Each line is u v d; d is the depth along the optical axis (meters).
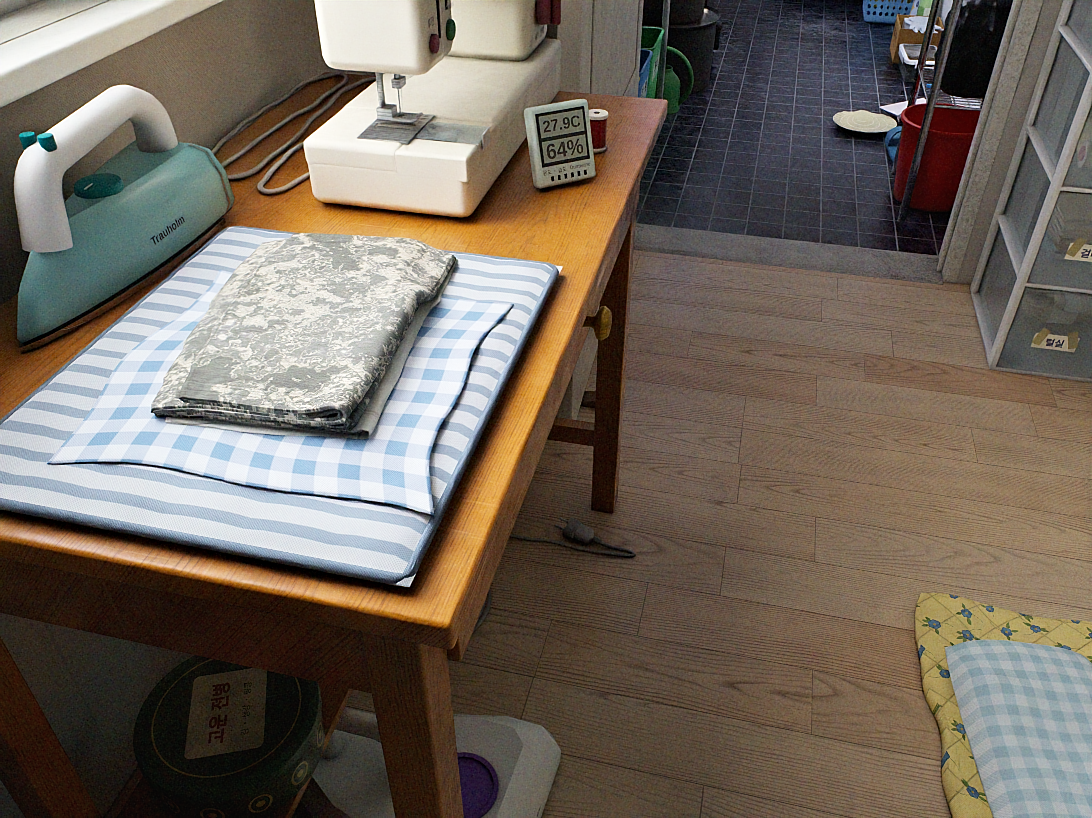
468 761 1.163
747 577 1.510
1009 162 2.088
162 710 1.005
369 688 0.636
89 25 0.847
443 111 0.977
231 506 0.576
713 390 1.925
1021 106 2.013
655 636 1.414
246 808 0.961
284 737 0.979
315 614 0.547
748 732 1.282
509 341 0.731
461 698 1.325
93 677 1.059
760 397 1.906
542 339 0.761
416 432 0.631
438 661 0.621
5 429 0.639
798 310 2.182
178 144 0.899
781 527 1.603
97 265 0.781
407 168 0.905
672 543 1.572
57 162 0.736
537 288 0.800
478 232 0.917
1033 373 1.967
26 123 0.844
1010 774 1.150
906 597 1.477
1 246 0.837
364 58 0.850
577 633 1.419
